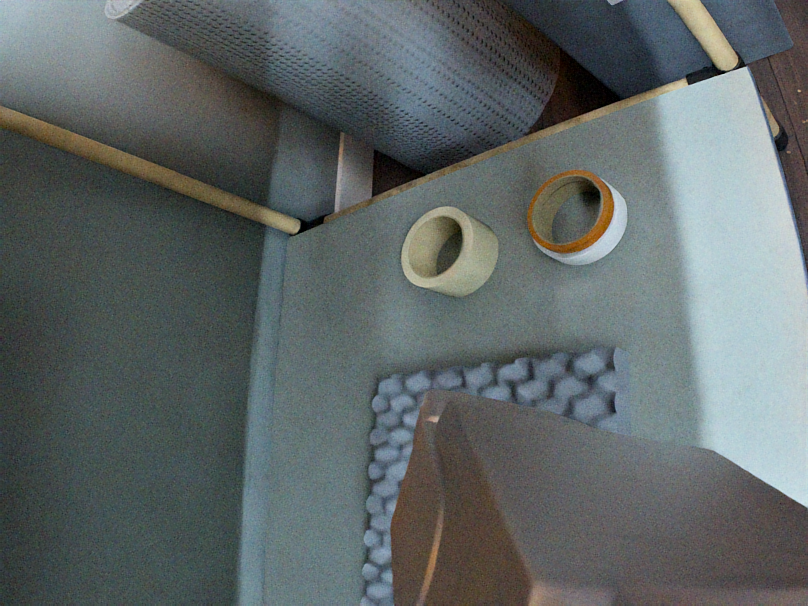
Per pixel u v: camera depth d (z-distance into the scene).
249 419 0.958
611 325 0.626
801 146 0.714
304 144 1.172
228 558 0.871
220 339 0.954
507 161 0.776
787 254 0.520
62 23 0.848
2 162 0.755
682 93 0.633
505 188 0.767
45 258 0.780
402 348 0.810
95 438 0.778
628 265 0.630
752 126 0.570
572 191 0.690
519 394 0.635
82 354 0.792
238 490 0.913
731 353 0.535
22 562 0.657
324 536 0.811
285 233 1.093
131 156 0.842
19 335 0.734
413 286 0.826
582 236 0.633
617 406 0.568
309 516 0.840
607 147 0.683
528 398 0.632
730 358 0.535
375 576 0.705
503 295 0.727
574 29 0.746
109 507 0.766
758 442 0.496
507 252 0.739
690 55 0.782
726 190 0.576
